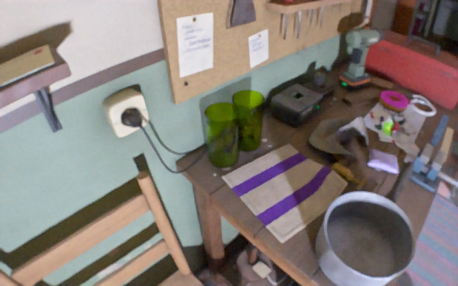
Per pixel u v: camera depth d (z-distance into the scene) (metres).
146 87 0.487
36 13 0.292
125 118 0.433
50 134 0.393
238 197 0.554
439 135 0.681
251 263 0.989
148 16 0.415
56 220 0.475
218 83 0.595
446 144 0.648
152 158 0.589
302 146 0.668
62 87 0.372
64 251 0.443
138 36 0.423
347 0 0.696
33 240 0.452
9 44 0.285
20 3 0.269
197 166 0.628
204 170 0.617
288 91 0.761
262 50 0.641
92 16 0.351
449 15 3.743
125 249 0.677
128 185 0.576
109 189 0.542
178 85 0.520
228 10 0.504
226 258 1.229
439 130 0.699
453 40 3.947
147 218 0.679
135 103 0.442
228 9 0.503
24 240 0.436
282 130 0.721
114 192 0.556
